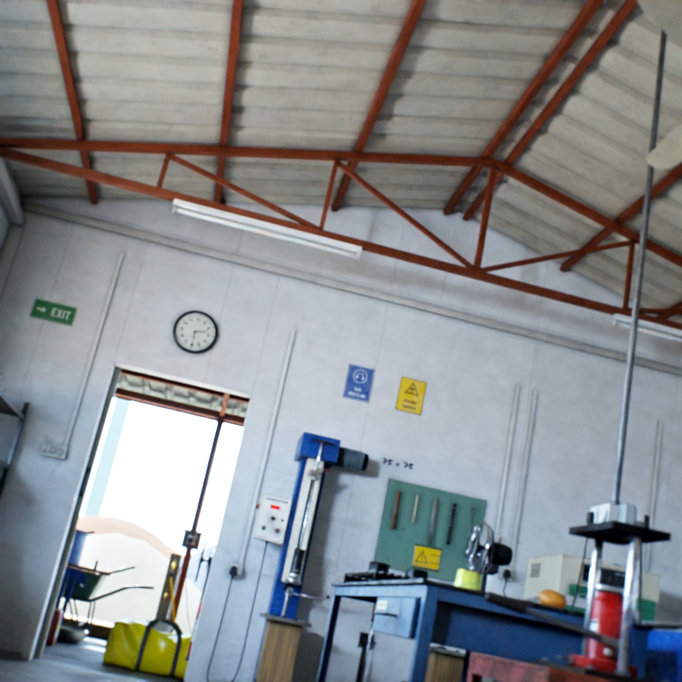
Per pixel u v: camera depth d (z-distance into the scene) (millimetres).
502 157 6262
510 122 5676
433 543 6357
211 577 6044
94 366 6277
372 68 5150
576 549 6551
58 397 6177
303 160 6171
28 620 5770
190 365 6401
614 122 5383
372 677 6059
